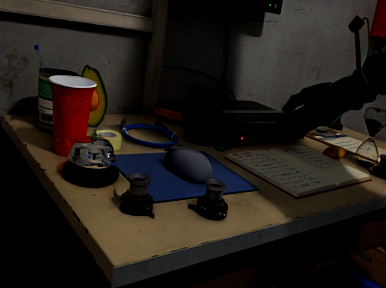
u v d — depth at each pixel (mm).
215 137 960
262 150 890
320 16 1400
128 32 976
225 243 528
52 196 588
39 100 781
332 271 1511
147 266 455
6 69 832
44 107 774
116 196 581
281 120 898
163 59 1056
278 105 1386
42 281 1007
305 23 1362
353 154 1028
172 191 622
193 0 1066
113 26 927
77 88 648
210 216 563
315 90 876
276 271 678
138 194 541
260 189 703
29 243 884
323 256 763
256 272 644
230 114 984
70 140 677
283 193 704
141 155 747
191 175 664
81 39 911
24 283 901
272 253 658
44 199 721
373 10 1586
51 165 642
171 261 476
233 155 819
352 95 812
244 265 620
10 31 818
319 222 660
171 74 1084
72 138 677
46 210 713
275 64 1324
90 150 594
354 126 1724
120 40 969
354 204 718
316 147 1037
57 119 669
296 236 688
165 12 1000
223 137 935
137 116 1013
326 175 807
